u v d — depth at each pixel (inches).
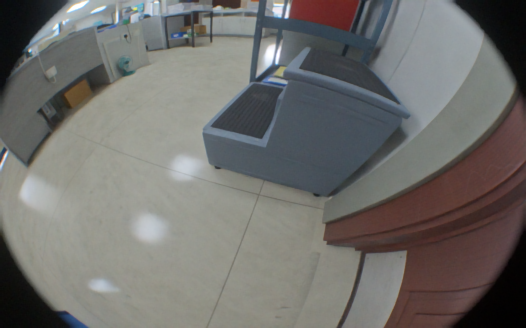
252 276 13.34
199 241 15.13
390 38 10.21
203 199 18.25
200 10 48.12
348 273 13.72
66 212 12.47
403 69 9.31
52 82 13.07
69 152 18.97
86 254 10.10
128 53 37.68
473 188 2.86
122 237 13.42
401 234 6.95
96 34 16.87
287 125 11.26
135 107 28.42
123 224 14.46
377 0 8.96
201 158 21.83
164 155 21.46
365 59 15.16
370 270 12.06
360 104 7.91
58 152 18.33
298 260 14.82
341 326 8.18
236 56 55.00
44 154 16.90
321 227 17.45
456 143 4.03
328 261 14.79
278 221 17.58
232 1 108.76
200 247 14.72
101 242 12.08
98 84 39.14
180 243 14.62
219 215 17.30
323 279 13.35
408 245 8.60
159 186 18.45
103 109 27.89
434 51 4.61
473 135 2.91
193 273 12.71
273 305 11.17
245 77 39.96
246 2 107.71
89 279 7.76
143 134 23.60
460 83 3.45
